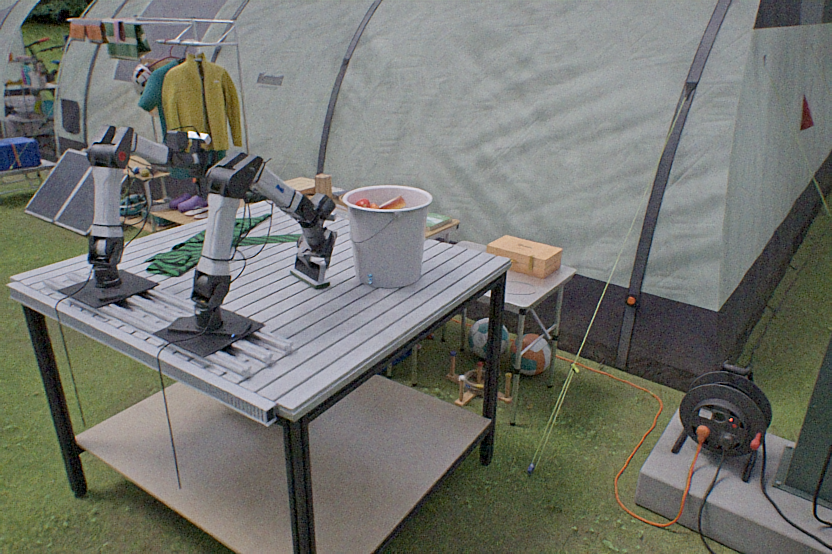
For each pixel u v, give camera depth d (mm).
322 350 1537
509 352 3059
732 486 2142
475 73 3525
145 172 3759
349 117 3960
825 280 4231
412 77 3747
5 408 2775
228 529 1842
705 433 2173
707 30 2892
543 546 2085
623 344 3062
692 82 2827
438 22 3803
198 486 2006
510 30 3508
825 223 5386
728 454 2220
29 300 1826
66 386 2938
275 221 2472
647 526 2175
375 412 2383
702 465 2238
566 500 2283
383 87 3846
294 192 1630
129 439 2222
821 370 1963
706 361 2836
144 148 1834
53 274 1950
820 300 3921
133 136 1771
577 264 3124
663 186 2834
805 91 4302
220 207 1460
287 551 1769
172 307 1725
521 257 2675
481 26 3627
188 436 2239
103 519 2178
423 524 2166
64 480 2356
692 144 2781
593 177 3032
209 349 1458
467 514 2212
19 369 3073
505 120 3354
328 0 4482
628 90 2992
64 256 4471
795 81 3885
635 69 3008
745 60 2750
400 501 1952
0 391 2897
